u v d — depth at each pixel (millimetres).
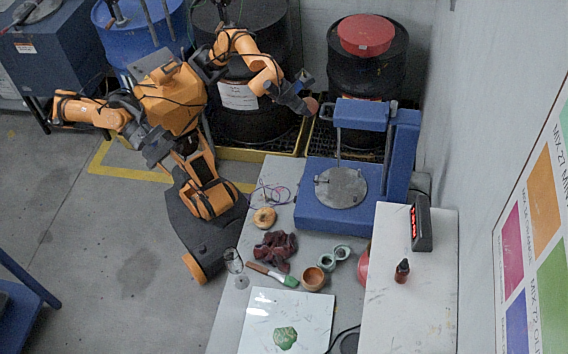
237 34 1688
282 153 3055
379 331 1026
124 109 1493
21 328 2253
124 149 3293
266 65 1667
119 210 2964
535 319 539
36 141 3363
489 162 933
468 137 1207
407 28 2912
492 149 919
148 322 2499
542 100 636
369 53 2360
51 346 2396
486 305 813
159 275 2678
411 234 1162
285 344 1515
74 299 2575
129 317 2515
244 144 3094
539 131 638
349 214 1723
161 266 2715
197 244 2613
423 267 1123
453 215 1214
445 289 1086
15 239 2823
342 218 1712
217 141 3138
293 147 3081
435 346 1003
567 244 476
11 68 2855
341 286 1666
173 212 2748
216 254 2545
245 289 1660
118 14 2450
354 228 1730
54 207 2980
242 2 2543
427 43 2978
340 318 1592
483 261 882
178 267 2711
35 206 2986
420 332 1023
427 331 1024
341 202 1741
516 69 792
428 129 2393
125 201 3008
